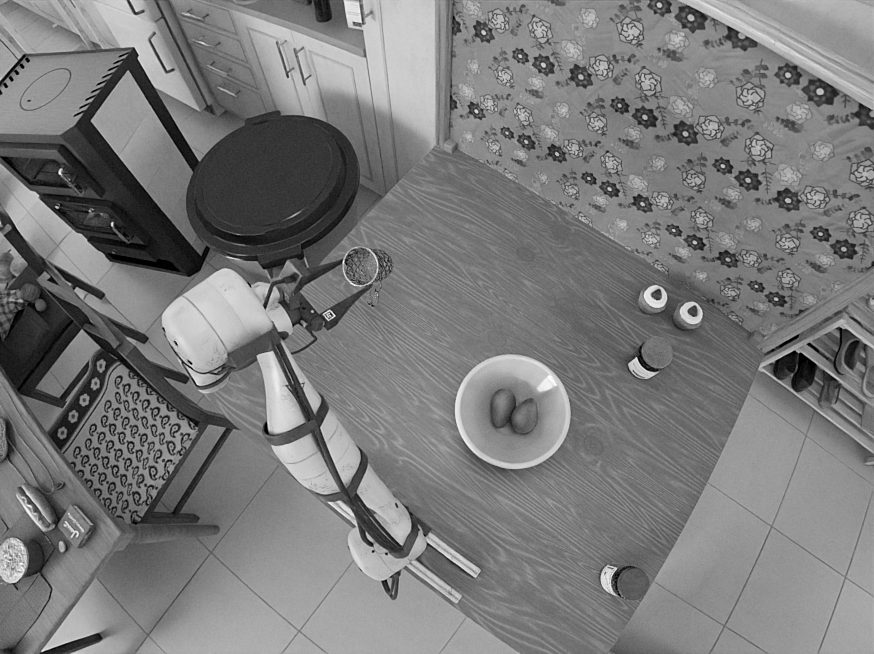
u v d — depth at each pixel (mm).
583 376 1101
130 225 1634
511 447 996
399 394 1093
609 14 736
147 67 2237
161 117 1555
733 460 1711
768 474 1681
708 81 715
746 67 645
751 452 1719
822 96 589
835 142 627
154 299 2018
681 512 976
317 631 1521
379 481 645
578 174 1132
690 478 1004
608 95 888
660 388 1085
